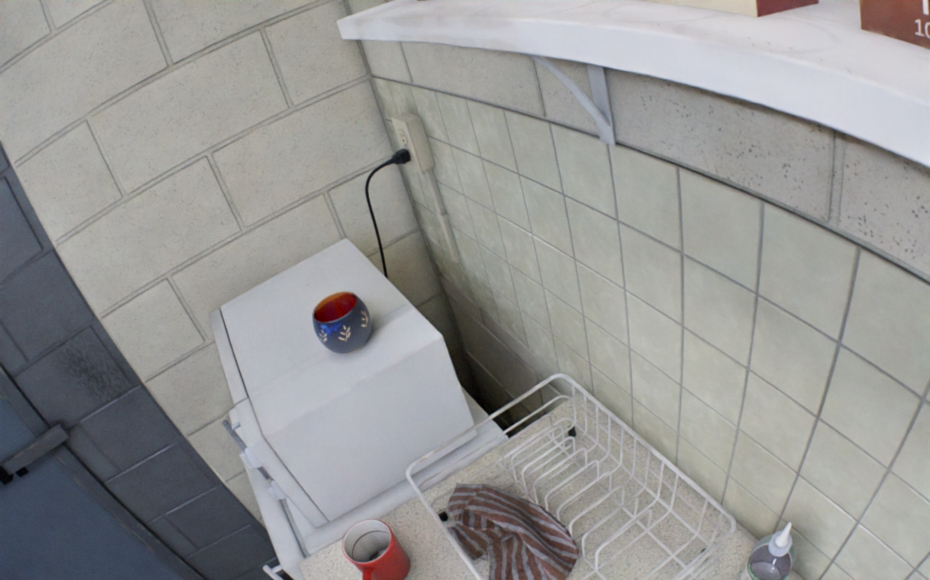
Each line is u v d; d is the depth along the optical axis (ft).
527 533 2.469
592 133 2.084
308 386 2.906
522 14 0.918
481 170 3.110
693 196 1.735
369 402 2.918
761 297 1.654
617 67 0.753
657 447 2.816
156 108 3.226
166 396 4.141
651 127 1.747
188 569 4.937
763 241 1.531
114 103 3.058
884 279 1.140
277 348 3.249
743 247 1.628
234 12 3.193
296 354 3.153
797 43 0.520
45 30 2.556
